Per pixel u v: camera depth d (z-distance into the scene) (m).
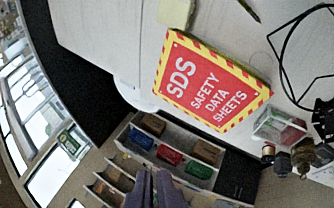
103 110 1.830
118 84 1.051
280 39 0.230
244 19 0.249
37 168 1.508
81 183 1.625
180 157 1.950
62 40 0.712
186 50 0.319
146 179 0.080
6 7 2.022
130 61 0.523
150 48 0.435
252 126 0.438
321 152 0.300
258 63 0.298
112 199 1.602
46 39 0.663
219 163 1.977
